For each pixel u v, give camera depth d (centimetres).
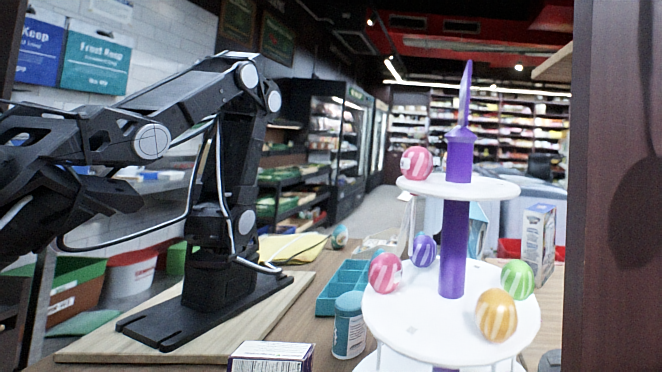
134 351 37.2
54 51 140.8
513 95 722.7
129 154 29.4
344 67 557.6
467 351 17.1
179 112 35.5
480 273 27.4
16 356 112.1
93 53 156.2
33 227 23.7
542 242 74.1
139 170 170.2
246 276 49.2
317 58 439.2
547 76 57.4
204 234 44.4
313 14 407.8
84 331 126.0
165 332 39.6
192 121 37.0
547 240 77.8
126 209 29.9
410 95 745.8
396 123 737.9
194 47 225.0
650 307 30.2
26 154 23.1
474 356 16.7
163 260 196.4
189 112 36.4
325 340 43.4
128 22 177.3
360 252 70.9
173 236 218.2
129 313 44.4
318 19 423.3
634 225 30.8
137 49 183.9
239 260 46.3
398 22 451.5
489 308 17.9
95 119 26.3
